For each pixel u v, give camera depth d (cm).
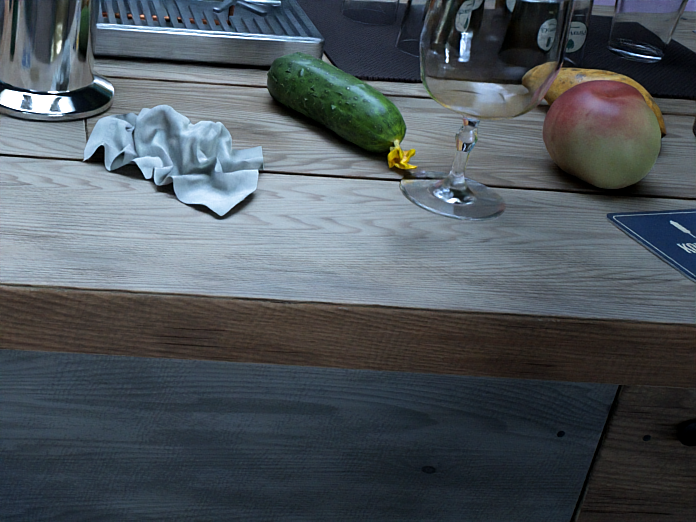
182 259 67.3
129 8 112.7
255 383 72.7
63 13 83.8
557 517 77.9
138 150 79.6
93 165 78.7
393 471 75.9
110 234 69.5
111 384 72.6
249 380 72.6
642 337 65.4
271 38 99.2
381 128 82.1
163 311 64.2
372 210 75.6
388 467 75.8
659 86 103.0
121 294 63.8
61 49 85.0
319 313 64.4
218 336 65.0
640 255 72.5
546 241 73.3
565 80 92.8
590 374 66.4
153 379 72.5
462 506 77.3
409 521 77.8
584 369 66.3
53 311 64.1
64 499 76.6
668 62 110.0
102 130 82.3
